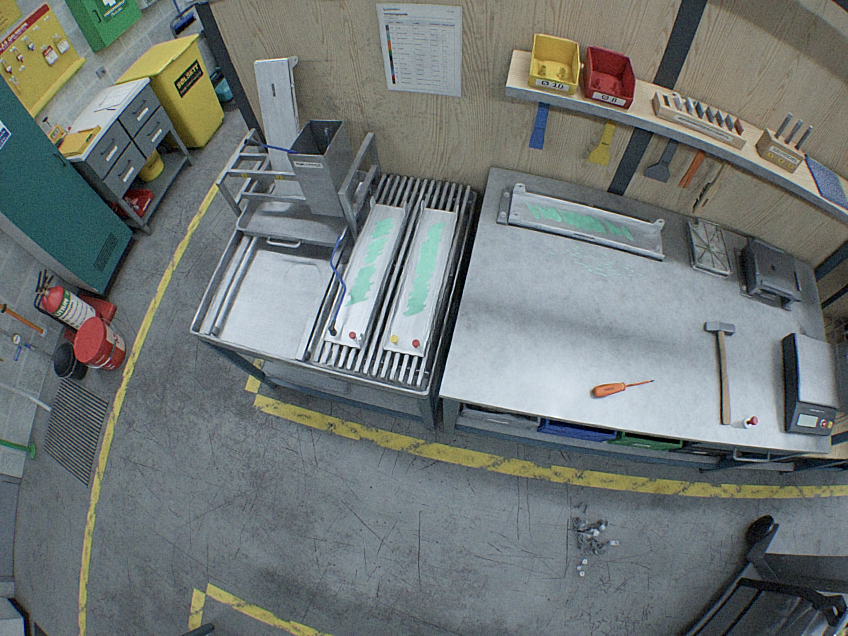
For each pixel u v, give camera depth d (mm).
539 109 958
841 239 899
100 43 1600
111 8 1487
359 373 1219
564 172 1222
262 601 1512
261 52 987
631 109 751
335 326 1175
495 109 1064
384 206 1335
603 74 802
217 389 1950
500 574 1550
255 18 862
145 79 1816
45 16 1086
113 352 1904
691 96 783
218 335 1290
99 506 1674
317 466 1787
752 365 960
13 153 1135
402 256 1267
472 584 1539
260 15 852
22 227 1349
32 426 1864
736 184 974
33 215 1409
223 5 810
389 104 1135
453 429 1657
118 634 1333
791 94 599
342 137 1099
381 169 1438
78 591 1419
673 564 1469
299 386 1783
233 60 1021
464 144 1230
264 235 1345
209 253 2292
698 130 722
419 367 1218
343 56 981
